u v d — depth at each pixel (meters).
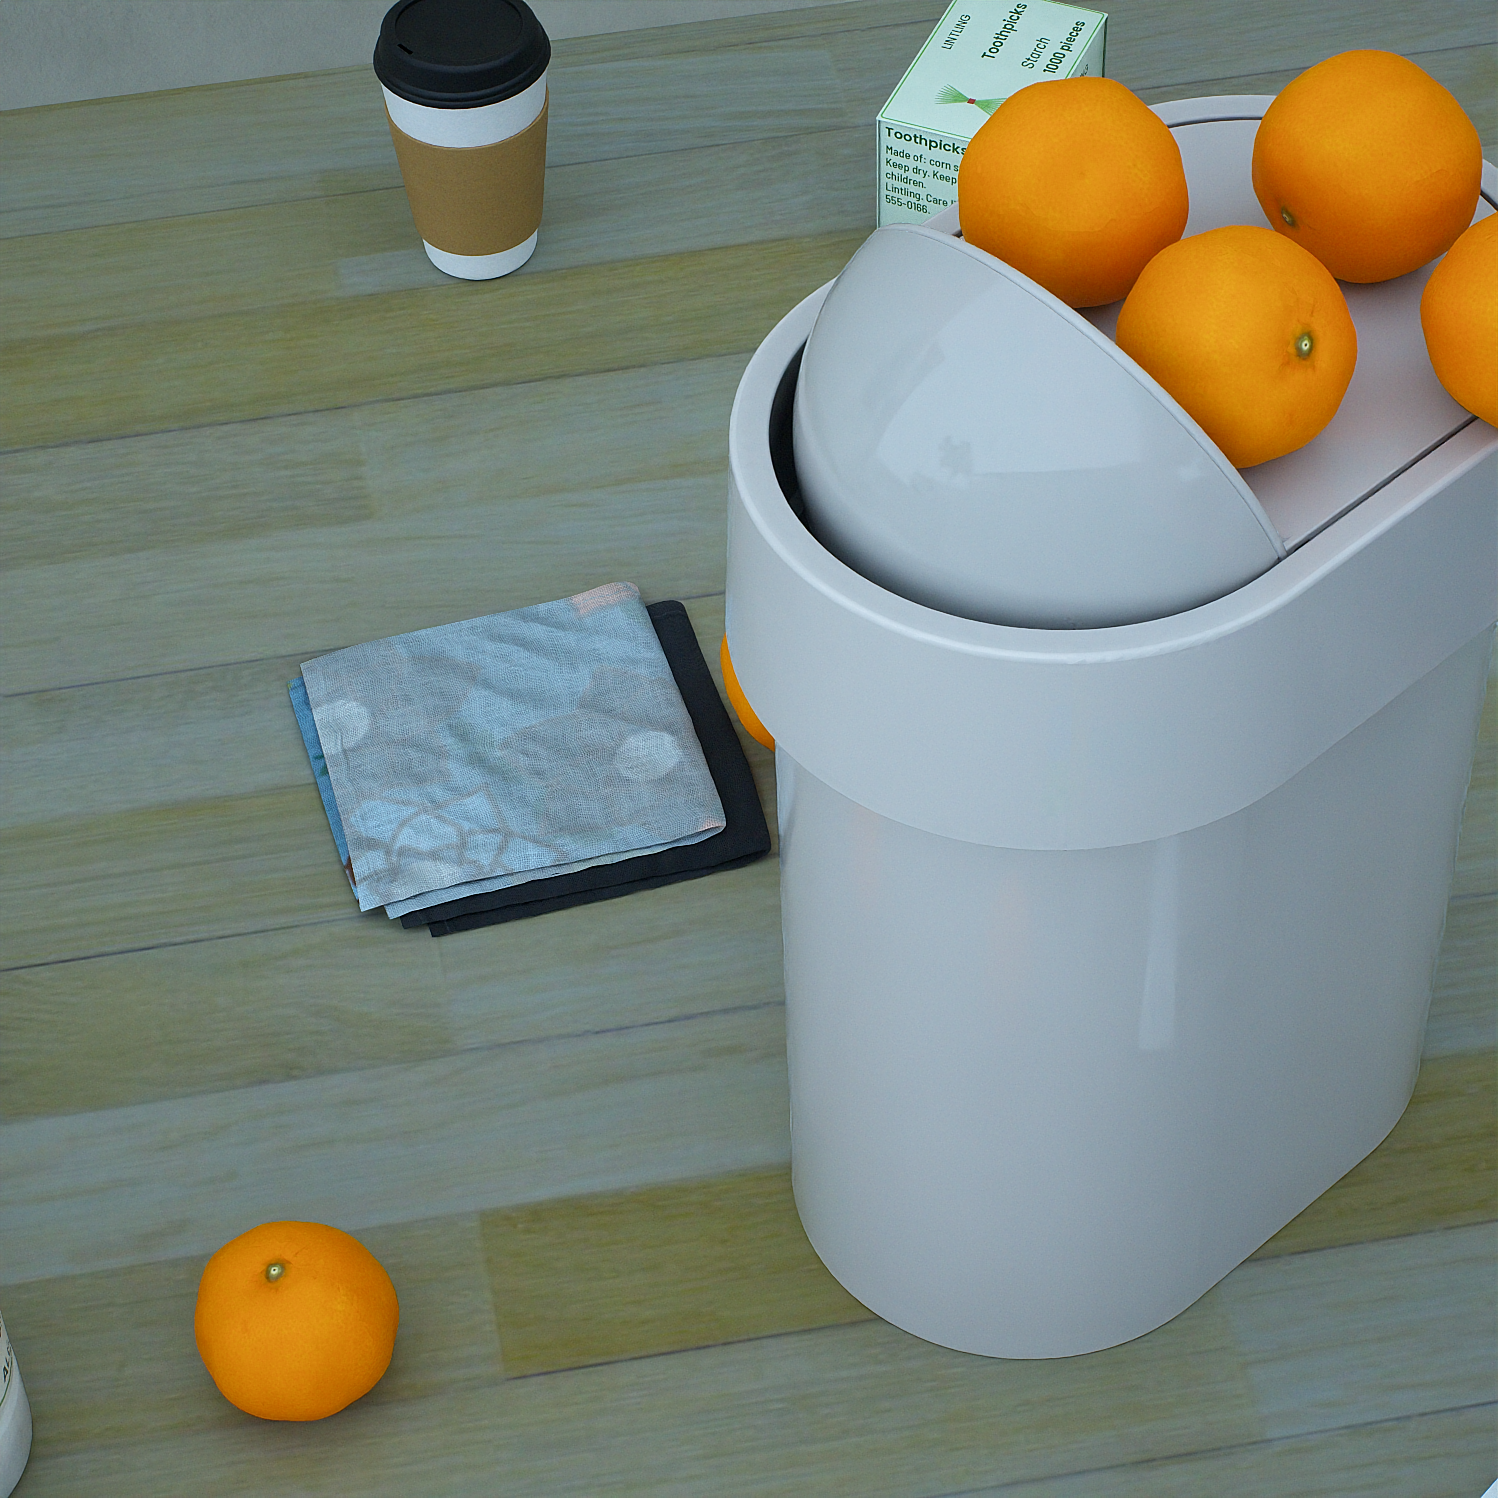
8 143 1.570
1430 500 0.957
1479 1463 1.123
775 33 1.609
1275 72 1.582
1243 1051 1.086
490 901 1.276
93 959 1.269
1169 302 0.930
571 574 1.389
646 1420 1.141
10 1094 1.231
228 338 1.483
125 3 1.677
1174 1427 1.135
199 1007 1.254
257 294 1.501
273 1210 1.197
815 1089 1.117
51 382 1.468
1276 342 0.926
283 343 1.480
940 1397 1.144
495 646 1.353
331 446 1.439
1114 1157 1.083
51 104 1.588
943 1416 1.139
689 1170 1.204
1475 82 1.574
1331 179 0.975
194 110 1.582
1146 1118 1.074
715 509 1.410
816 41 1.604
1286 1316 1.160
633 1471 1.129
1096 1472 1.125
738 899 1.280
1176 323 0.927
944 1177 1.094
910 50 1.598
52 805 1.317
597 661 1.346
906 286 0.936
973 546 0.926
